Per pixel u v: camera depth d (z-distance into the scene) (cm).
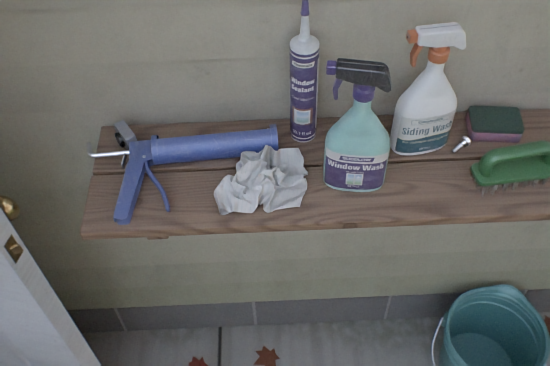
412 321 191.2
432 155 112.1
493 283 175.7
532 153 101.7
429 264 165.7
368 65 87.9
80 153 125.1
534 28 104.8
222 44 104.5
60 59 105.5
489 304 175.6
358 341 187.2
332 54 107.1
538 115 118.3
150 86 111.4
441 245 158.3
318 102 116.7
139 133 116.5
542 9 101.9
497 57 109.8
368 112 93.9
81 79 109.5
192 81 110.9
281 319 188.4
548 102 119.2
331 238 153.8
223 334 189.2
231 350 185.9
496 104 119.1
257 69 109.5
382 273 168.2
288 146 114.0
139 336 189.1
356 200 105.8
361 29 103.4
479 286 176.6
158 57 106.0
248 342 187.5
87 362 138.1
